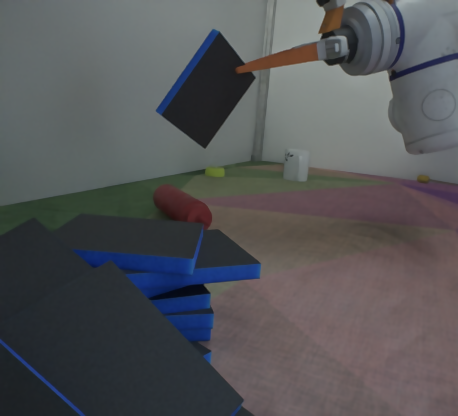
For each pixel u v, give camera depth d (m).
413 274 0.556
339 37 0.503
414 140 0.600
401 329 0.403
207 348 0.321
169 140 1.191
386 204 1.034
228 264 0.325
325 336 0.379
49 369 0.209
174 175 1.230
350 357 0.348
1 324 0.222
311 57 0.520
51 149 0.819
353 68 0.589
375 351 0.360
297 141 1.730
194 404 0.209
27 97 0.751
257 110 1.757
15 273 0.261
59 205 0.776
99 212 0.748
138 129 1.055
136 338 0.229
